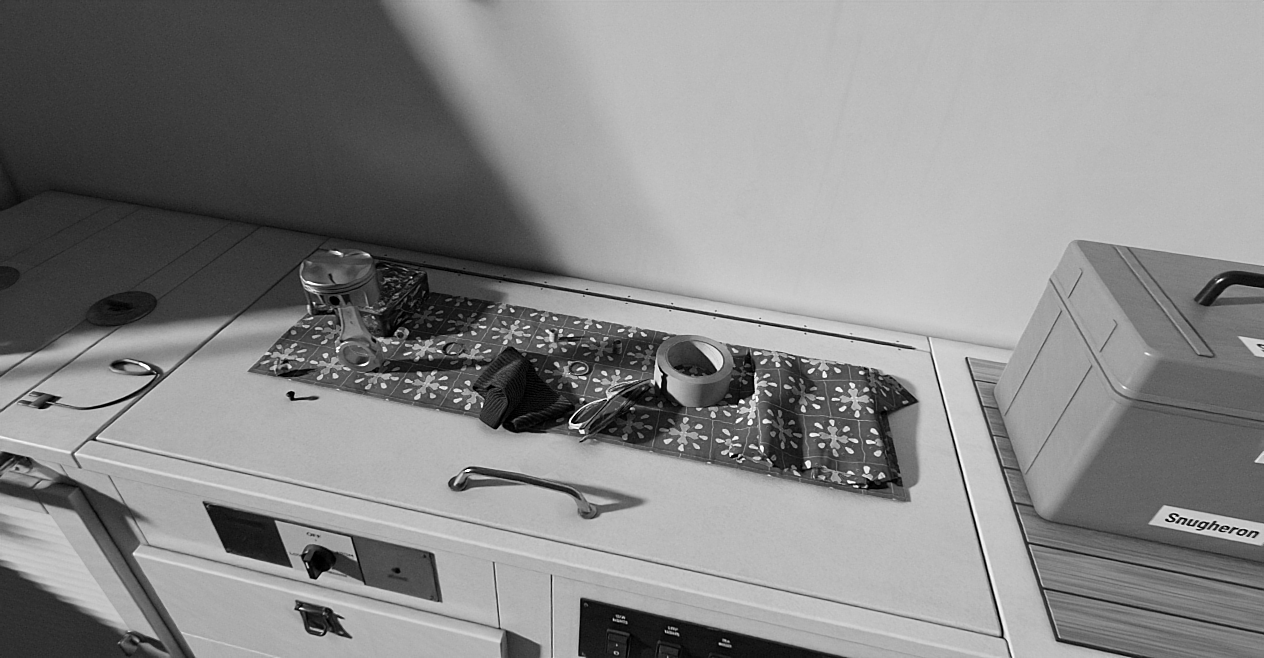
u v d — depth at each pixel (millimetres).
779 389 932
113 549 948
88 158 1274
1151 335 692
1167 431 710
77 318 1018
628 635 807
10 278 1079
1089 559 778
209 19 1065
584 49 976
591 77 997
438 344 1019
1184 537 786
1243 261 961
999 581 753
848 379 969
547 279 1191
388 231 1230
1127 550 792
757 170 1027
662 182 1069
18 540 969
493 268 1208
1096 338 757
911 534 797
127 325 1012
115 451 818
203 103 1155
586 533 768
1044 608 729
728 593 719
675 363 1010
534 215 1150
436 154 1121
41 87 1204
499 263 1221
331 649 963
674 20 929
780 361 984
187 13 1067
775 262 1109
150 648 1095
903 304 1106
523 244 1188
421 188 1164
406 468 827
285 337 1009
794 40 914
